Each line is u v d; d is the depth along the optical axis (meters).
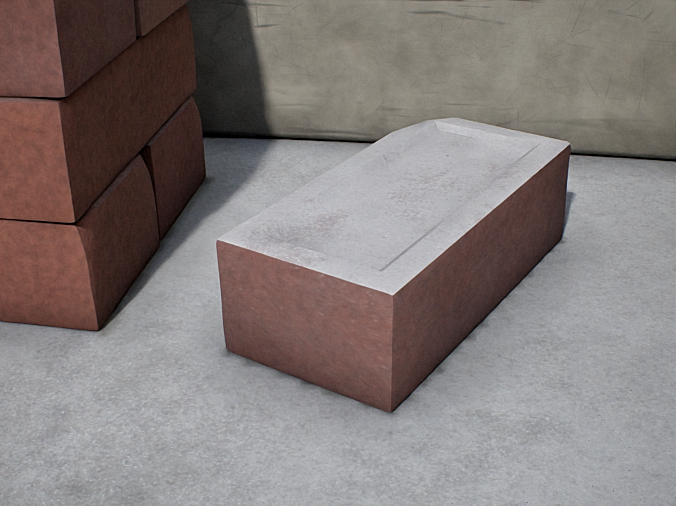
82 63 0.541
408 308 0.503
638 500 0.456
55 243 0.570
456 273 0.544
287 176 0.798
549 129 0.817
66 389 0.544
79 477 0.478
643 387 0.536
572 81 0.794
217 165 0.820
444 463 0.485
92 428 0.513
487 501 0.460
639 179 0.784
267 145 0.857
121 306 0.623
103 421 0.518
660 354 0.564
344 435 0.507
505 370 0.555
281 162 0.823
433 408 0.525
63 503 0.461
